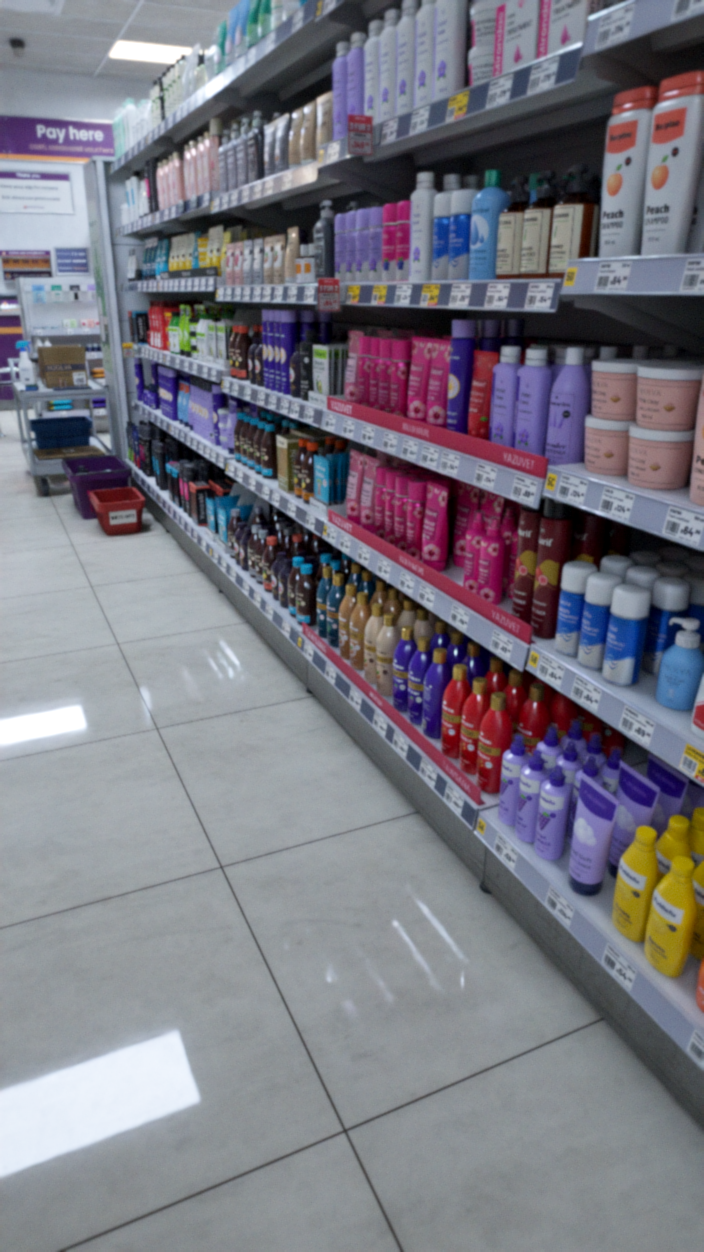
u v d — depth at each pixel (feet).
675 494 3.496
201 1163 3.432
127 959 4.497
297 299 6.631
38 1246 3.121
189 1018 4.129
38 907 4.877
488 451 4.555
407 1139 3.531
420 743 5.366
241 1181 3.361
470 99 4.121
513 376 4.426
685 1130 3.559
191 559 11.202
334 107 5.670
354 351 6.277
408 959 4.497
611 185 3.458
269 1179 3.369
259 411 9.782
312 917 4.802
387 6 5.390
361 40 5.283
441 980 4.358
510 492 4.353
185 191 9.833
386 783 6.110
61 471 14.459
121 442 14.750
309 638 7.053
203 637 8.685
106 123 29.763
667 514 3.373
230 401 9.472
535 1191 3.319
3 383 24.821
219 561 9.374
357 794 5.977
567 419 4.115
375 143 5.038
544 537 4.385
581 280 3.601
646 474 3.578
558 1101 3.695
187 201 9.179
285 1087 3.767
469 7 4.415
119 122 12.145
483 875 4.983
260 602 8.119
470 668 5.439
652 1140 3.518
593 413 3.843
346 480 7.068
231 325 9.125
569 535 4.368
